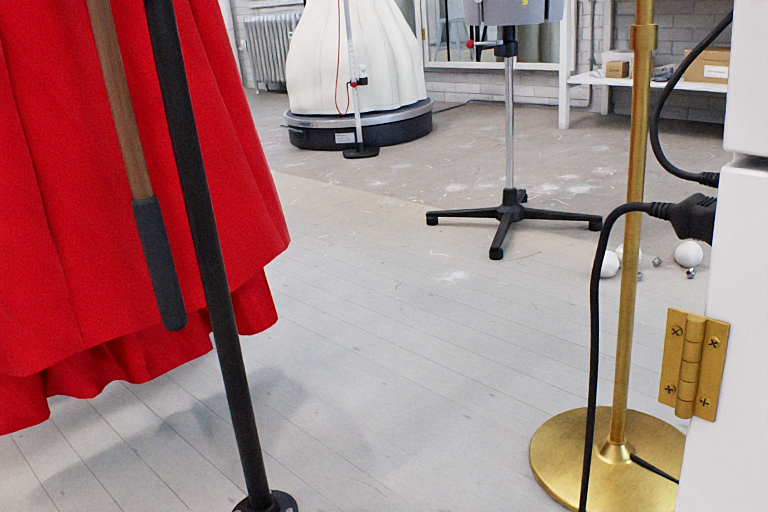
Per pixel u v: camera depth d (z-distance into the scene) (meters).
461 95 4.373
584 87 3.696
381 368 1.372
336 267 1.908
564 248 1.890
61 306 0.955
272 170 3.087
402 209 2.362
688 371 0.245
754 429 0.239
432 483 1.041
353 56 3.055
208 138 1.063
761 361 0.228
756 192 0.211
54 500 1.070
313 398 1.292
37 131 0.880
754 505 0.248
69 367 1.105
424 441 1.139
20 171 0.873
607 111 3.591
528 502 0.984
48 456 1.184
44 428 1.270
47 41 0.861
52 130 0.891
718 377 0.242
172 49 0.717
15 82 0.854
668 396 0.261
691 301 1.524
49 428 1.269
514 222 2.130
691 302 1.520
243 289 1.271
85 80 0.920
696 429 0.258
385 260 1.925
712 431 0.253
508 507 0.979
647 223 2.016
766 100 0.199
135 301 1.038
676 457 1.013
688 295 1.554
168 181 1.042
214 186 1.092
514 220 2.036
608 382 1.254
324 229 2.233
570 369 1.308
